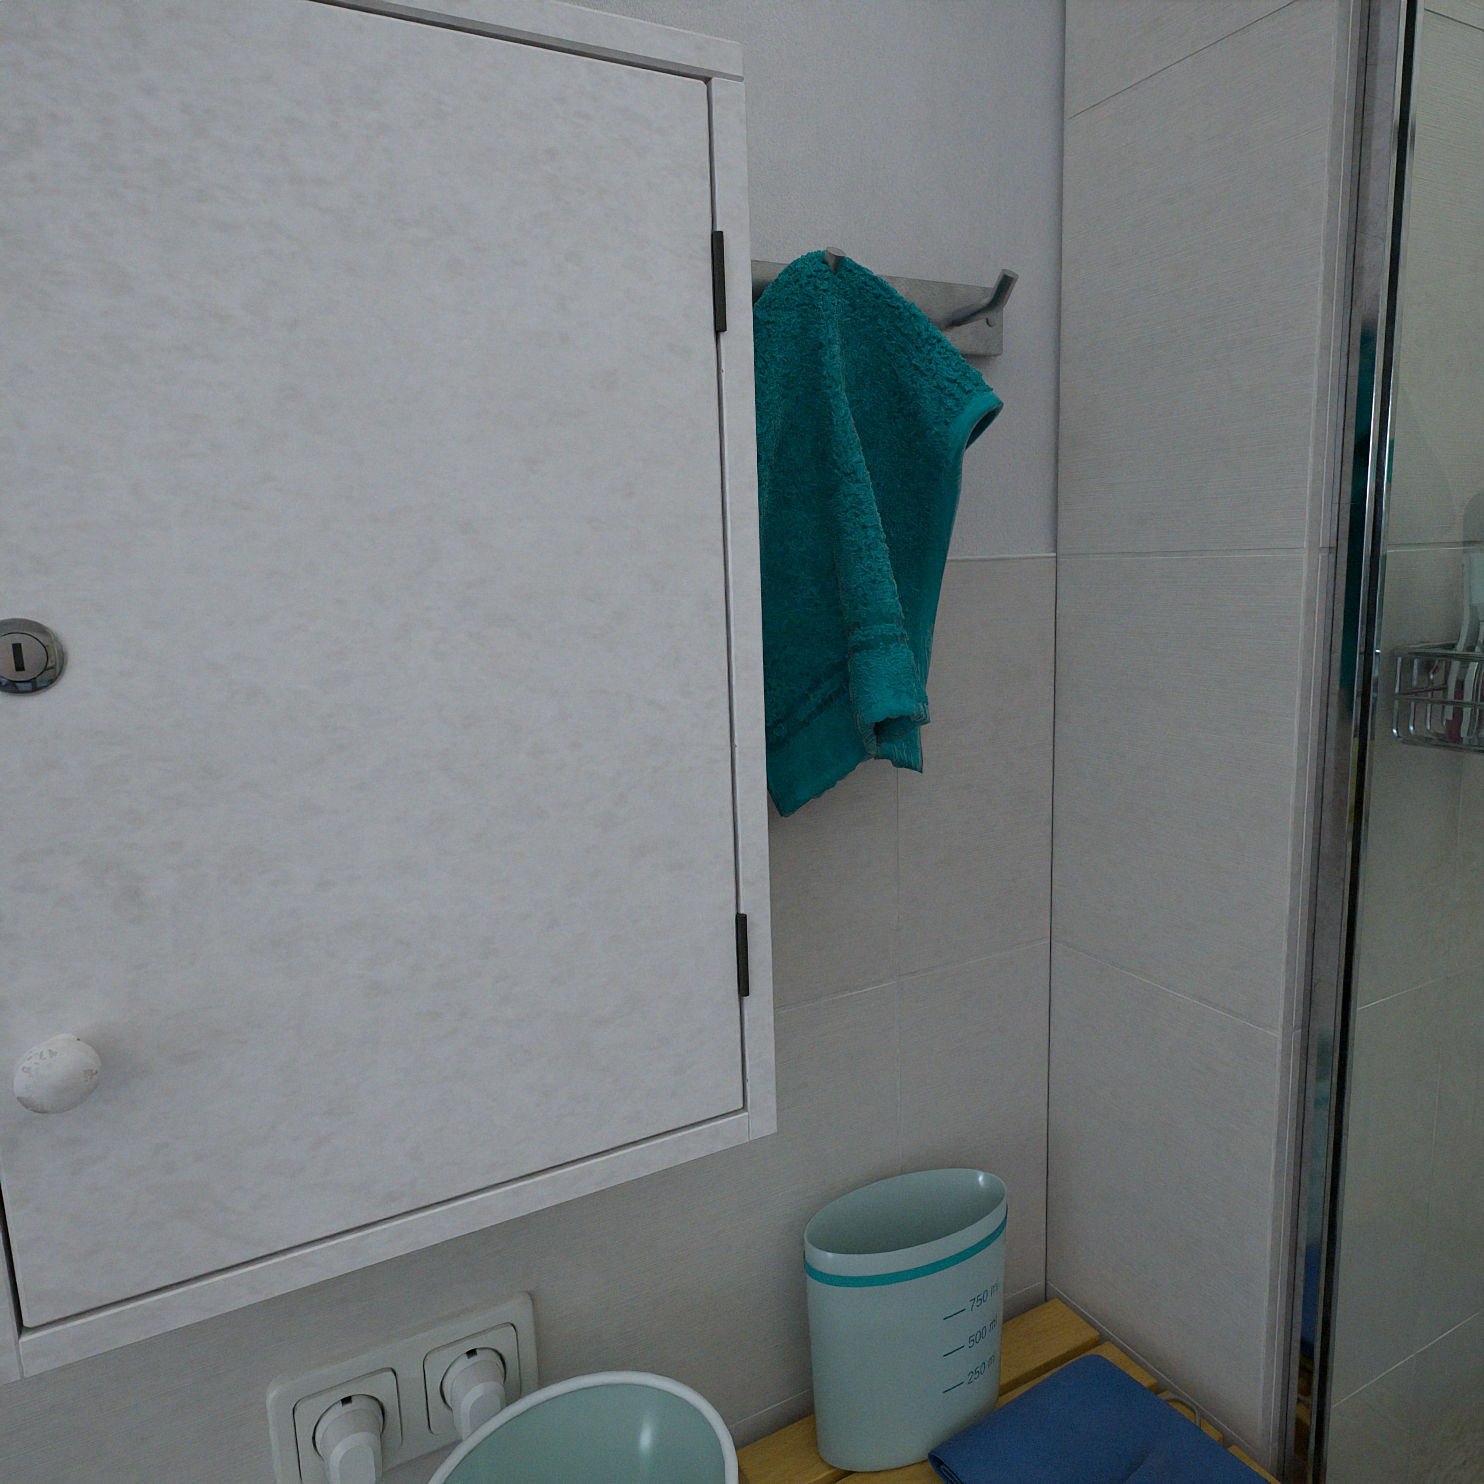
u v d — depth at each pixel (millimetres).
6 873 355
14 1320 374
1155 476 695
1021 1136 843
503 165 401
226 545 373
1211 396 652
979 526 756
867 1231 740
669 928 478
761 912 500
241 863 389
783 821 697
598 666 445
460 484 409
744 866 493
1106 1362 743
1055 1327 820
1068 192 735
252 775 387
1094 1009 796
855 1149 763
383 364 390
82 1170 377
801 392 604
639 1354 698
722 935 492
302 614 388
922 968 771
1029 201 739
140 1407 554
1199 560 672
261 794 389
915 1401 689
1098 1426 691
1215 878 687
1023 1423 694
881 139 677
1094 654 759
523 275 410
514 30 397
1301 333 596
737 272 452
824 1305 673
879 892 743
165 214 352
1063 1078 834
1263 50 599
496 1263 640
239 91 358
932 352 594
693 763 473
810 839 709
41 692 353
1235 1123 693
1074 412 751
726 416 459
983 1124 821
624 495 441
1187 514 676
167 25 346
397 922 419
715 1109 502
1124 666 735
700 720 472
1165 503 690
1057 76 737
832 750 628
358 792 406
